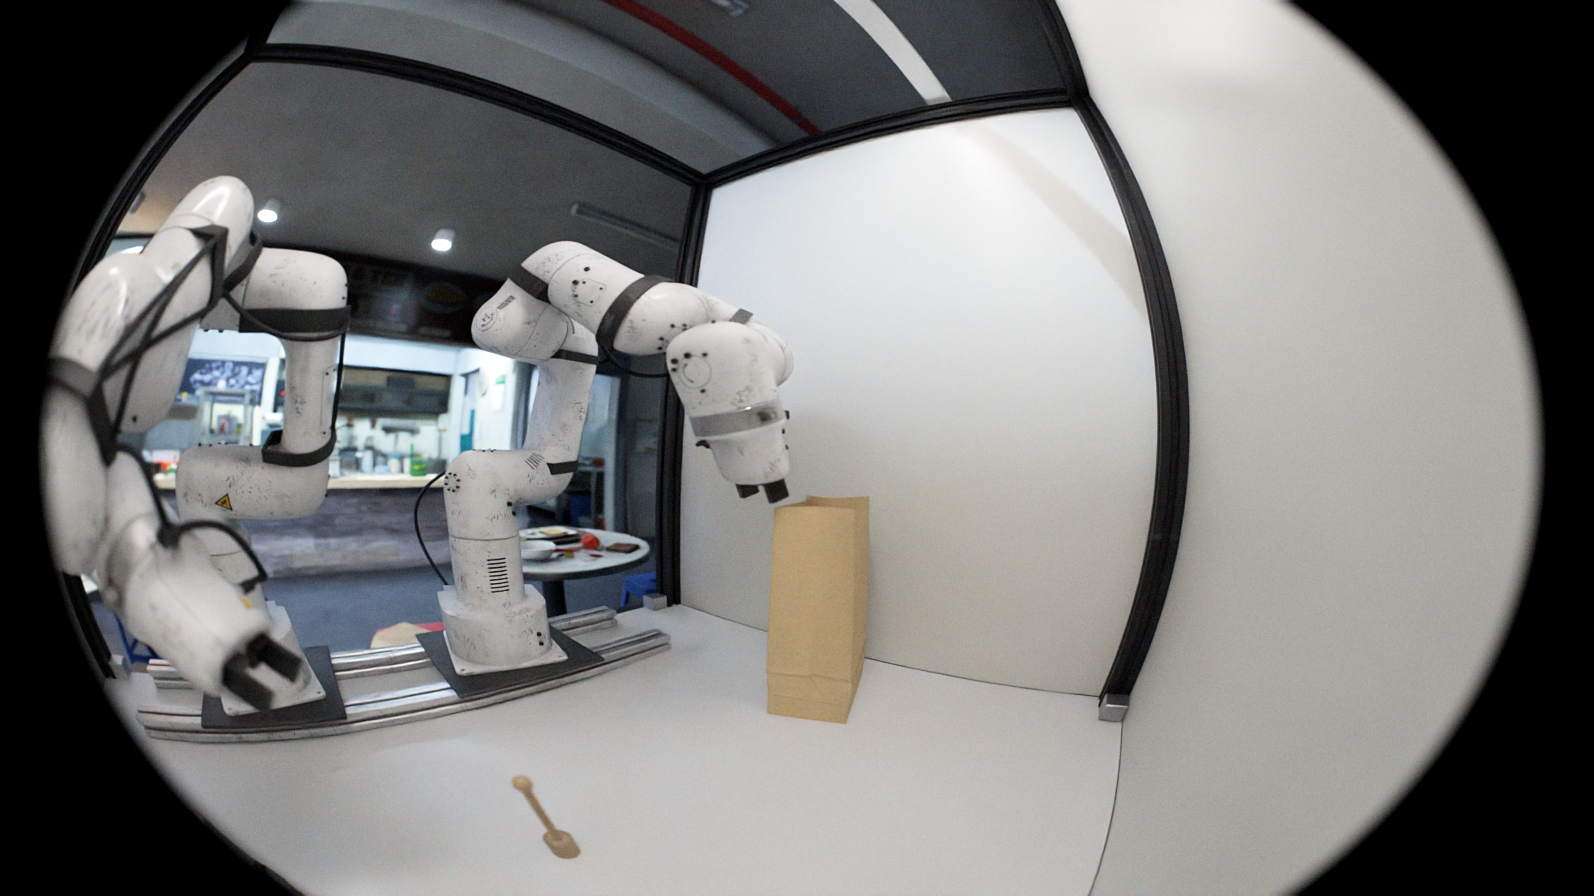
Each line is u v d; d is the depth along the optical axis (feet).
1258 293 0.477
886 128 1.709
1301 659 0.258
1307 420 0.373
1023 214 1.442
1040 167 1.369
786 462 1.226
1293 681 0.251
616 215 7.244
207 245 0.209
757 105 4.127
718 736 1.138
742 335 1.115
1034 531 1.455
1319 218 0.208
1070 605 1.356
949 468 1.641
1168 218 0.897
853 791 0.863
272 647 0.291
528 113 1.369
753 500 2.140
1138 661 1.106
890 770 0.959
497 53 1.868
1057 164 1.326
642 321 1.134
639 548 5.297
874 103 3.980
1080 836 0.514
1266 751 0.212
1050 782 0.785
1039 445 1.459
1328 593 0.256
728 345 1.085
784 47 2.925
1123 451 1.291
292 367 0.650
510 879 0.340
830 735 1.168
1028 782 0.808
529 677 1.200
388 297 7.628
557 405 1.653
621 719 1.174
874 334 1.816
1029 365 1.477
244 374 7.378
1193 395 1.035
